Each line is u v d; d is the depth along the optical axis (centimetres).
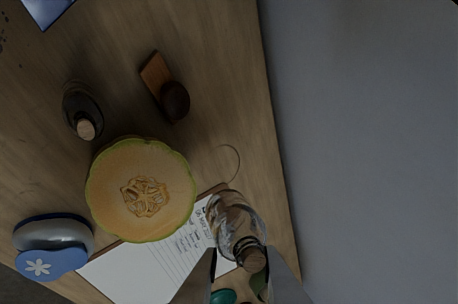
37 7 22.3
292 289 13.9
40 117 28.9
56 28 24.7
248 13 28.1
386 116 22.3
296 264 67.4
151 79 27.9
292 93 32.6
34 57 25.5
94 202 30.6
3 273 134.9
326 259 52.2
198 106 32.9
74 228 35.7
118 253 45.8
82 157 33.0
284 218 53.1
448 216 22.0
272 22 29.4
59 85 27.5
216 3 26.8
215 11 27.2
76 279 47.7
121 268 48.7
